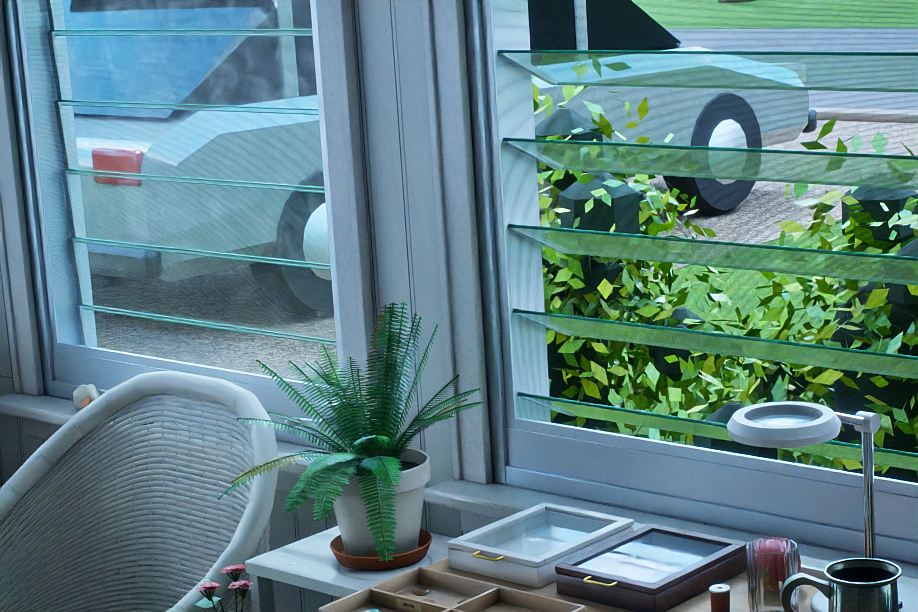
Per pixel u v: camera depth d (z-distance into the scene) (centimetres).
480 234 318.2
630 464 307.7
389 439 296.2
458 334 322.9
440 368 329.6
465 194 316.0
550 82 322.2
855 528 282.3
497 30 313.6
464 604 267.3
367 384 315.6
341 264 338.0
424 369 332.2
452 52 312.0
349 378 342.1
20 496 363.3
